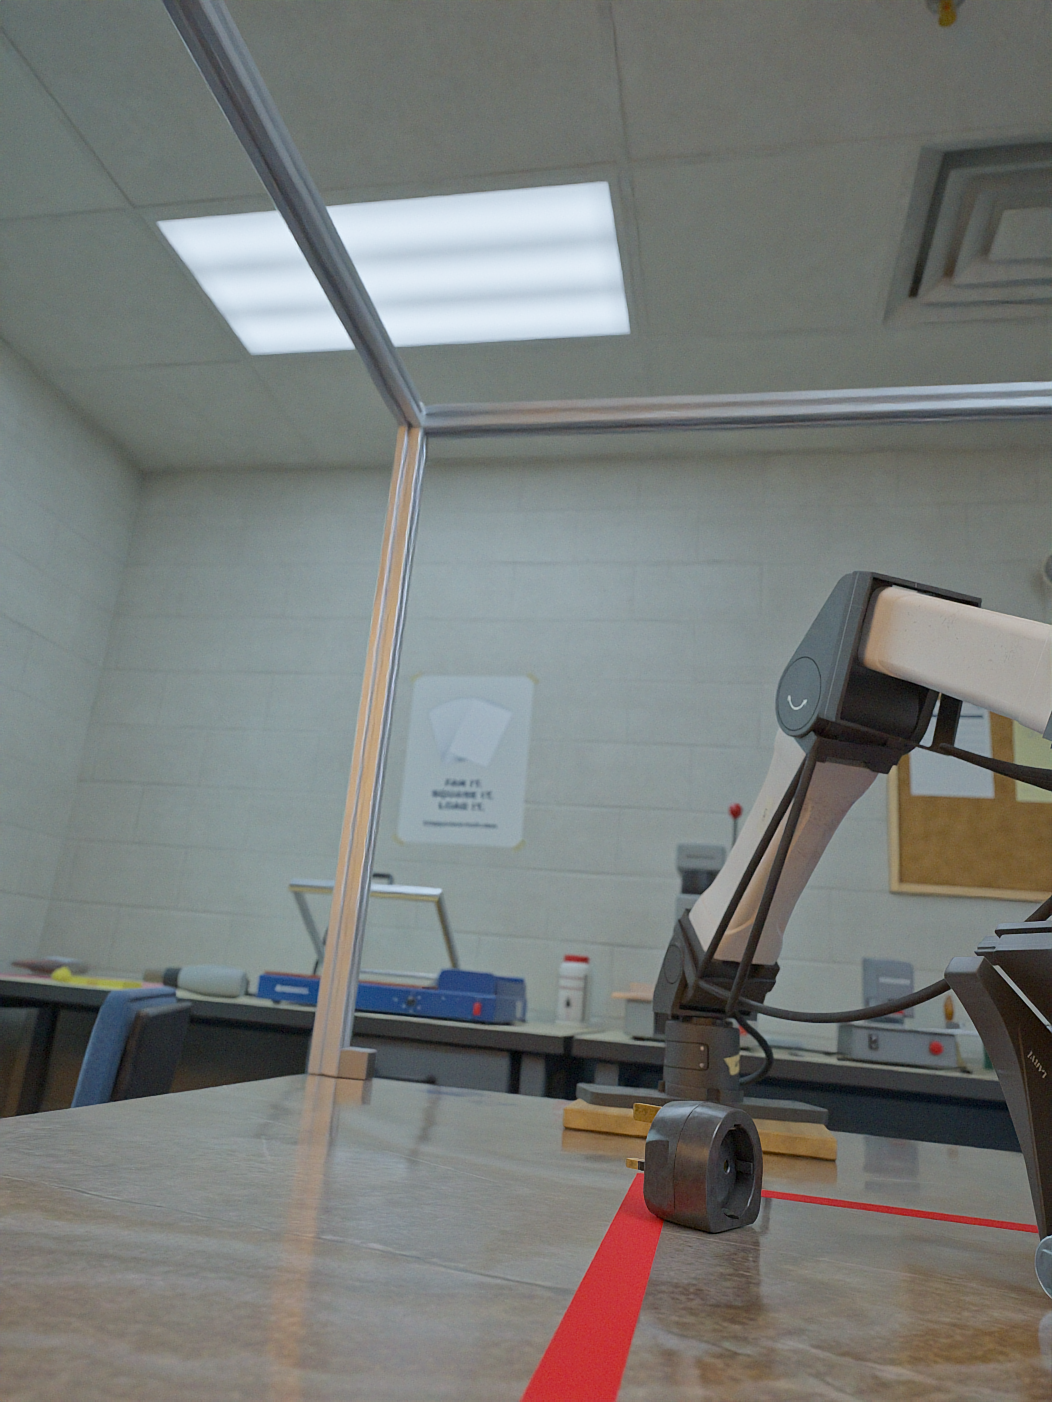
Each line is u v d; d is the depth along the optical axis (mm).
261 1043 2993
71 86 2106
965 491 3064
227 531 3579
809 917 2785
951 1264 423
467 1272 344
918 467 3118
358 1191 458
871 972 2217
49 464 3222
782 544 3133
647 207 2284
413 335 2814
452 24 1893
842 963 2732
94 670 3474
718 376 2867
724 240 2360
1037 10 1767
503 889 2984
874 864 2792
